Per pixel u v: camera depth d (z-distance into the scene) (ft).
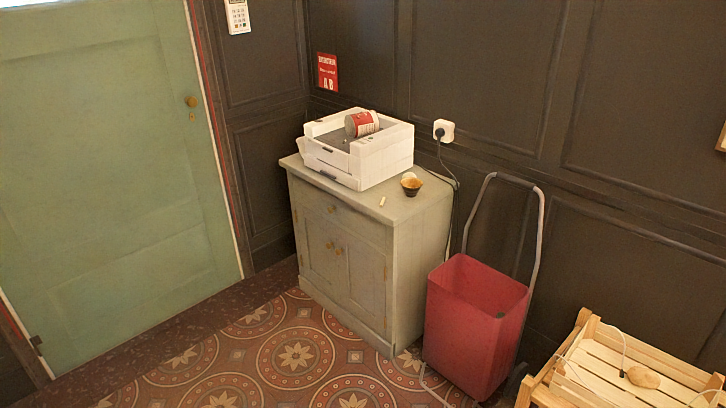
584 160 4.564
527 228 5.425
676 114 3.776
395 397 6.026
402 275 5.868
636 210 4.329
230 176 7.202
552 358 4.800
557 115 4.600
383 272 5.842
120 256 6.417
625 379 4.390
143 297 6.954
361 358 6.619
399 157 6.010
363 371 6.415
